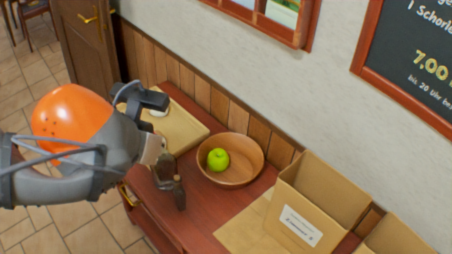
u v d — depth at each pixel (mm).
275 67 863
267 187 1004
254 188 1000
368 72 619
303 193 873
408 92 568
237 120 1122
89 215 1769
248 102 1035
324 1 638
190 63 1190
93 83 1880
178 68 1275
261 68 909
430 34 471
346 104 730
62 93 401
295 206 717
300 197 686
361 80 664
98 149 405
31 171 358
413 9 476
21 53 3060
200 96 1243
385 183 733
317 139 866
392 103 623
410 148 630
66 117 393
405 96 570
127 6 1390
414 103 559
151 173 1023
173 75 1336
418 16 474
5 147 327
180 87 1340
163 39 1270
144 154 600
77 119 398
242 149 1080
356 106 709
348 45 648
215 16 952
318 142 868
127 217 1785
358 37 617
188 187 993
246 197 975
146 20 1308
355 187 707
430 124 545
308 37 711
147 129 630
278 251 843
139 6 1299
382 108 651
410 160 643
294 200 709
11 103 2453
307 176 826
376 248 732
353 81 683
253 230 890
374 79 615
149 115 1205
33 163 266
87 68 1838
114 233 1702
